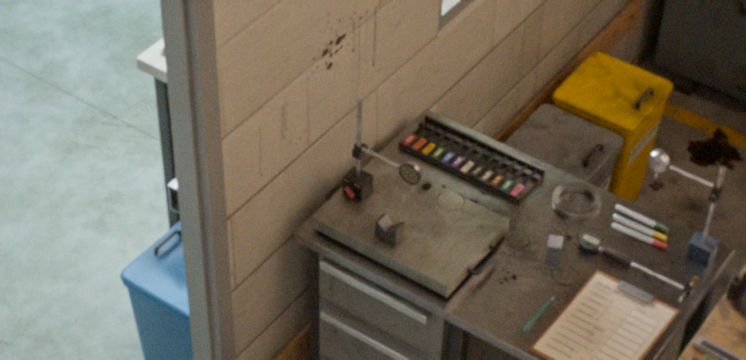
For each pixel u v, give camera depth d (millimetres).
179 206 3349
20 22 5698
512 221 3625
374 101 3755
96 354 4443
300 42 3306
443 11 3943
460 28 4017
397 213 3564
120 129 5229
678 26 5253
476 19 4083
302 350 3985
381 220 3475
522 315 3391
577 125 4513
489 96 4405
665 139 5247
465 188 3712
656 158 3434
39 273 4691
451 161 3779
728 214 4961
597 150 4386
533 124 4512
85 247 4783
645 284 3473
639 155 4743
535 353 3302
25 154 5119
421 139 3815
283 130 3412
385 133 3893
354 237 3499
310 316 3979
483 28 4151
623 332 3352
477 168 3735
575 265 3516
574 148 4431
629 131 4518
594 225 3620
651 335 3347
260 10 3105
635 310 3404
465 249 3476
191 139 3144
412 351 3598
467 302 3418
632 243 3576
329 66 3468
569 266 3513
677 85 5437
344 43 3486
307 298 3914
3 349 4449
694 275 3498
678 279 3487
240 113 3214
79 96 5364
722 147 5220
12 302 4595
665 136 5260
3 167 5066
